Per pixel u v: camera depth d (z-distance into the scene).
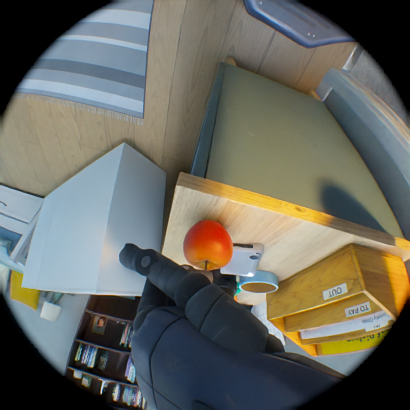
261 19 0.477
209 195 0.239
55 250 1.048
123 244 0.879
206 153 0.307
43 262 1.099
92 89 0.906
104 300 2.197
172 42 0.732
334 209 0.309
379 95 0.750
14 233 1.468
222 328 0.077
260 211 0.251
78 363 1.730
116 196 0.910
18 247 1.375
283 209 0.256
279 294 0.425
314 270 0.344
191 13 0.643
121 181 0.958
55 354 1.712
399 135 0.385
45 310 1.730
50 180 1.520
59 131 1.129
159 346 0.078
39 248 1.220
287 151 0.379
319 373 0.059
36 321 1.841
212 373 0.065
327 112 0.647
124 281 0.833
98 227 0.861
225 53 0.746
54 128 1.114
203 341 0.075
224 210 0.258
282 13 0.445
